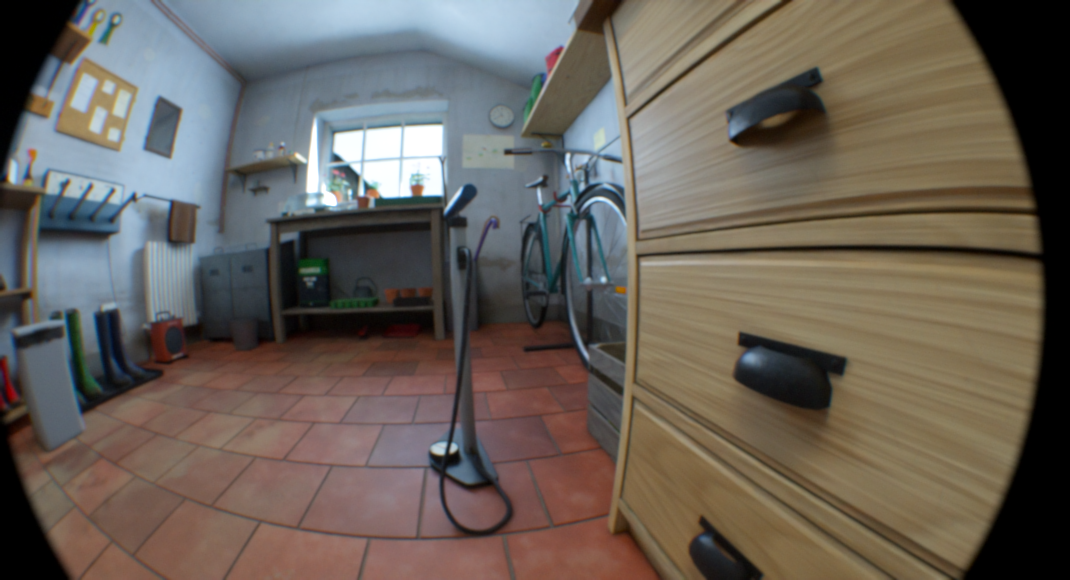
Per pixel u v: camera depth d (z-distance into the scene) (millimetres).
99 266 693
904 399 75
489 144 2452
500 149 2471
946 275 51
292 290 2145
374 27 1805
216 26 1040
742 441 207
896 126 65
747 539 171
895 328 87
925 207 61
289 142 2139
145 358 1078
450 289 2220
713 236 245
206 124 1529
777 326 180
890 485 67
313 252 2286
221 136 1774
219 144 1774
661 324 334
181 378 952
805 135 134
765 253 191
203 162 1615
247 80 1861
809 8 84
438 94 2335
